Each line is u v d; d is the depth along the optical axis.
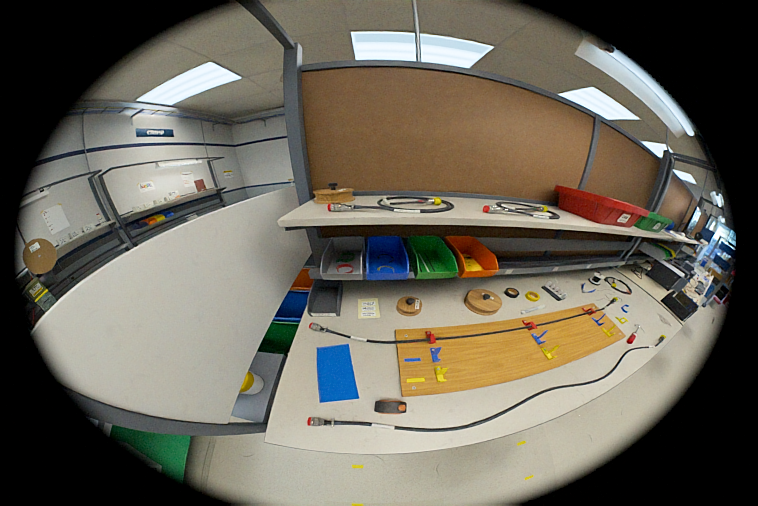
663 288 0.485
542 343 0.411
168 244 0.196
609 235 0.662
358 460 0.450
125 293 0.122
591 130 0.337
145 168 1.150
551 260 0.694
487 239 0.596
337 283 0.735
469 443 0.195
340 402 0.321
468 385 0.337
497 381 0.333
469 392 0.328
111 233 0.918
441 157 0.486
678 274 0.376
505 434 0.196
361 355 0.457
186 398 0.143
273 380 0.415
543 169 0.481
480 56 0.736
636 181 0.425
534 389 0.294
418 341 0.473
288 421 0.257
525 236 0.681
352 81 0.326
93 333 0.065
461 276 0.472
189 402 0.143
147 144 1.038
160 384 0.118
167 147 1.327
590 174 0.462
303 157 0.434
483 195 0.548
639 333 0.320
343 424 0.256
